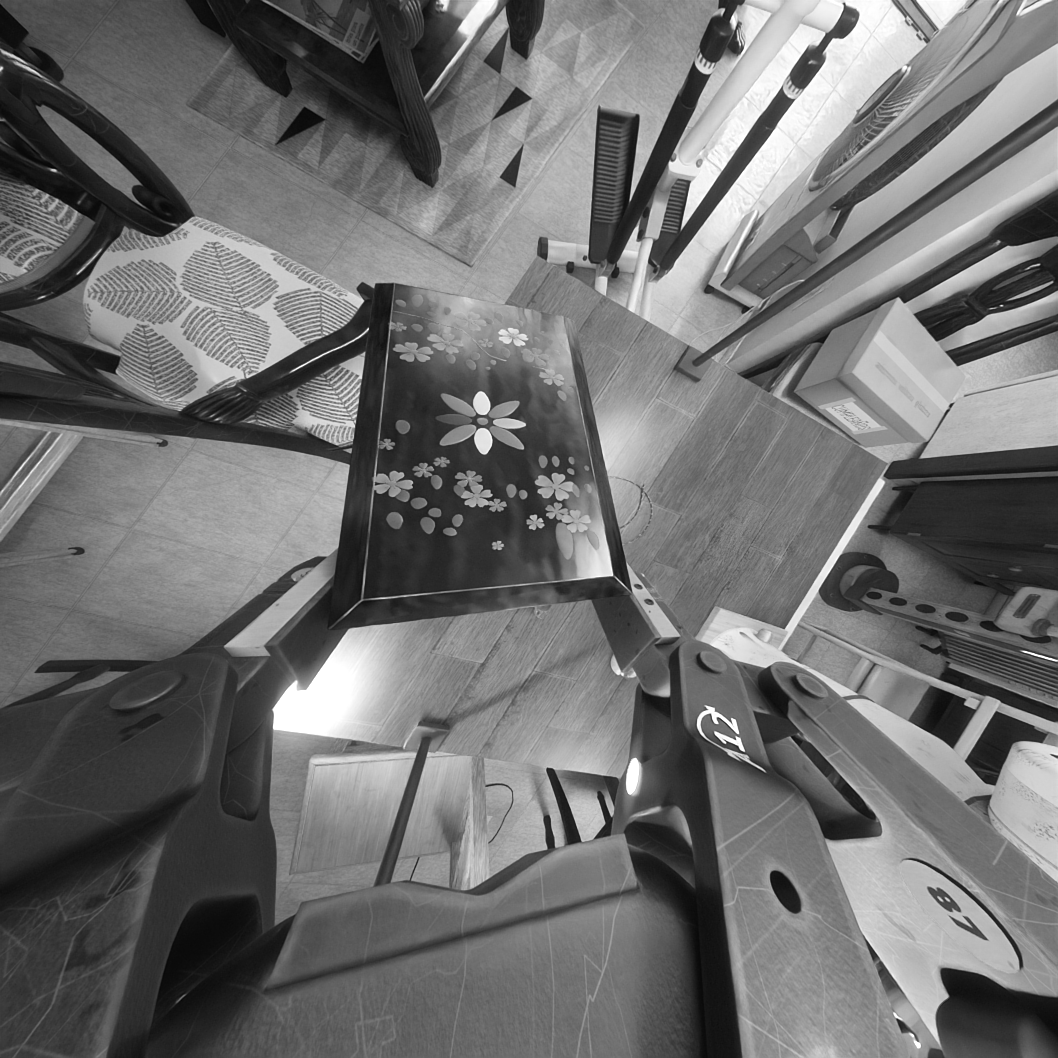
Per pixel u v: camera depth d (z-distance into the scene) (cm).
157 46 81.3
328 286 57.5
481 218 102.5
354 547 5.2
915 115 64.4
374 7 62.6
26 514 86.1
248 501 97.4
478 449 6.4
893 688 90.0
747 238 115.3
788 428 56.6
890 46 129.8
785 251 101.8
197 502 94.5
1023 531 111.0
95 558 90.6
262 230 90.5
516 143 102.3
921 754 31.0
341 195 93.8
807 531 60.5
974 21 58.8
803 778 5.0
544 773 132.7
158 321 51.3
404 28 64.2
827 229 97.4
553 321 8.8
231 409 41.1
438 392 6.7
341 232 94.8
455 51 83.4
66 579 89.7
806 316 90.1
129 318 51.0
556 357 8.2
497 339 7.9
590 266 108.9
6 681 89.3
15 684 89.8
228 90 85.0
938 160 79.6
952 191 21.4
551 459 6.9
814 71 42.8
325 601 5.3
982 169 20.0
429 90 83.1
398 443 6.0
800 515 59.6
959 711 170.6
